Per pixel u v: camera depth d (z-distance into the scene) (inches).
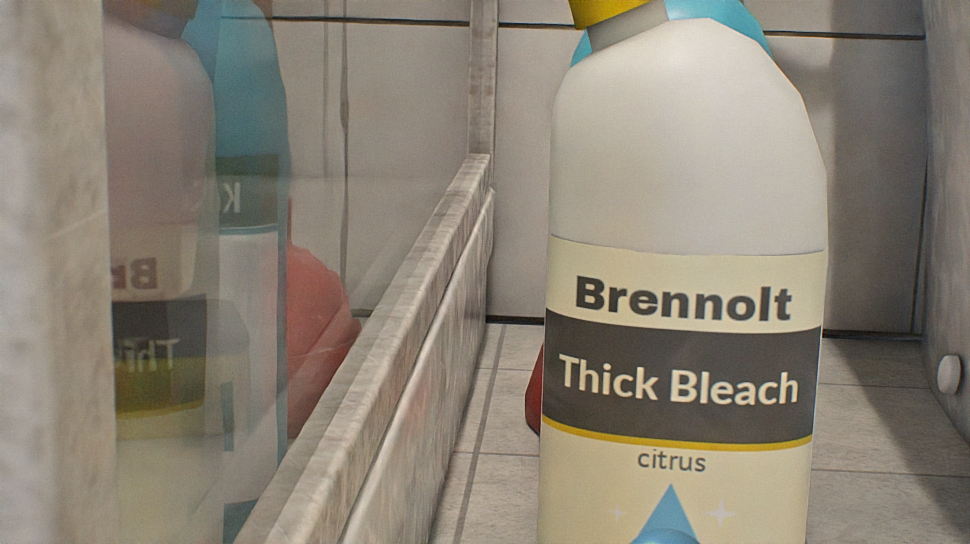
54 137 5.84
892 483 27.18
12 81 5.61
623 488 17.46
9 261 5.76
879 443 29.45
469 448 28.47
